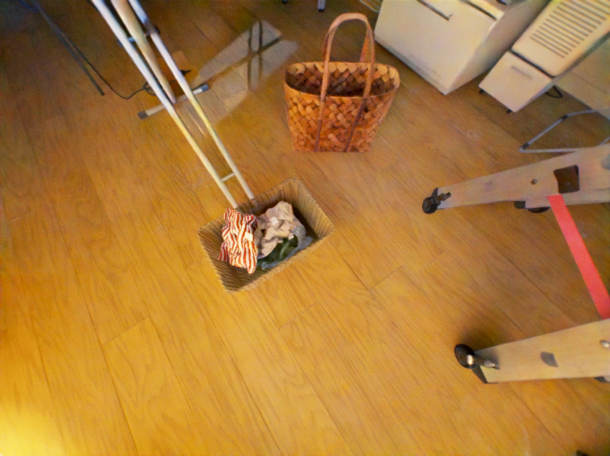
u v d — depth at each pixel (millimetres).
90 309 781
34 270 829
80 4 1428
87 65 1221
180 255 849
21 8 1406
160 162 998
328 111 778
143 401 688
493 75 1042
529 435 660
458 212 914
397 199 934
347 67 793
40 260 842
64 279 817
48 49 1268
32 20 1363
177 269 830
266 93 1148
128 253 852
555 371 477
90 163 996
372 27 1342
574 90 1129
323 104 745
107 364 725
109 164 994
